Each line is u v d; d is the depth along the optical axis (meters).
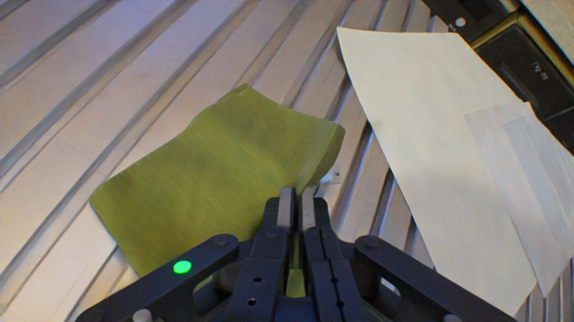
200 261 0.112
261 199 0.177
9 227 0.136
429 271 0.106
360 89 0.281
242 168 0.181
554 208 0.389
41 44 0.171
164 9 0.216
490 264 0.287
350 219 0.229
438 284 0.100
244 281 0.096
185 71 0.221
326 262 0.104
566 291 0.343
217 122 0.193
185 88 0.203
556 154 0.446
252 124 0.199
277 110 0.209
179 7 0.237
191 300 0.107
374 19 0.356
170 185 0.169
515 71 0.593
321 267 0.102
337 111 0.267
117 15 0.198
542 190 0.388
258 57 0.256
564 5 0.473
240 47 0.236
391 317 0.112
